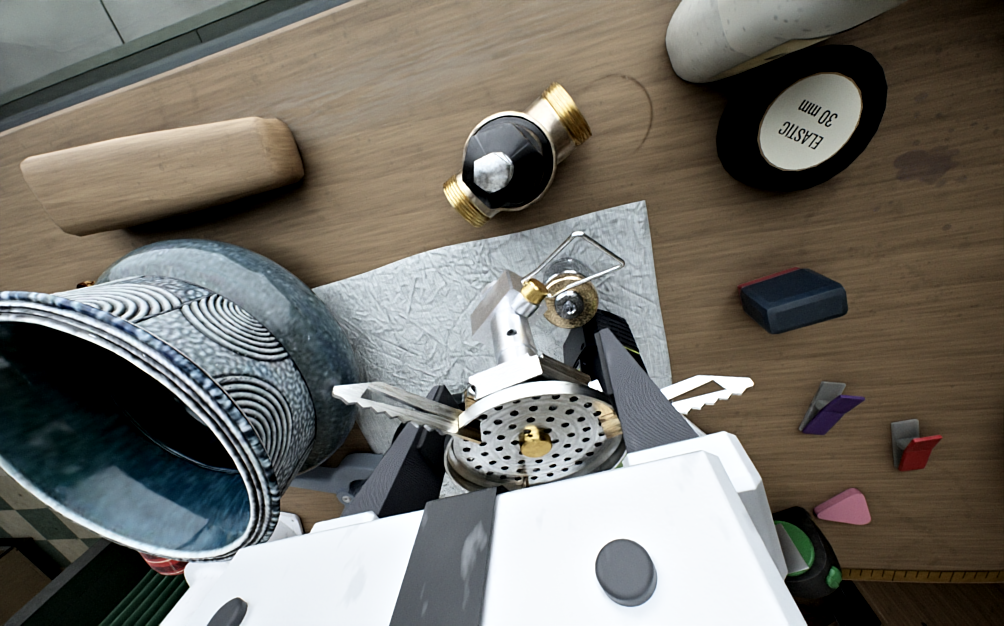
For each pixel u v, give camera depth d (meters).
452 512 0.056
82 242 0.382
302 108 0.295
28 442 0.289
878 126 0.225
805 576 0.349
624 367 0.101
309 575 0.059
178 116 0.312
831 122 0.226
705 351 0.335
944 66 0.232
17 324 0.224
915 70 0.234
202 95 0.302
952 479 0.355
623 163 0.280
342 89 0.285
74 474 0.306
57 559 2.700
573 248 0.312
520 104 0.273
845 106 0.222
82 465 0.310
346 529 0.065
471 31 0.258
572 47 0.253
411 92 0.280
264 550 0.070
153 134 0.282
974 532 0.377
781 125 0.230
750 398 0.349
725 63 0.198
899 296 0.292
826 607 1.179
